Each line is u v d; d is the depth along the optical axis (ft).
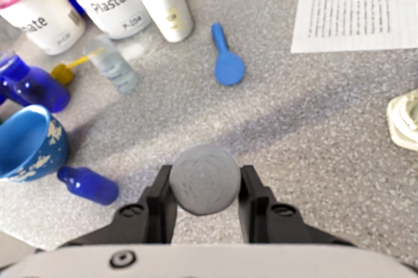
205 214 0.355
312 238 0.277
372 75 0.939
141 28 1.585
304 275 0.165
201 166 0.370
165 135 1.121
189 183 0.369
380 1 1.093
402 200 0.722
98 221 1.020
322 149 0.867
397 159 0.777
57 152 1.115
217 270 0.169
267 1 1.338
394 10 1.046
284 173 0.870
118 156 1.152
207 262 0.179
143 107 1.253
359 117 0.879
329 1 1.191
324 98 0.957
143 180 1.045
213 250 0.196
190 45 1.367
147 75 1.363
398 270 0.176
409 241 0.673
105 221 1.009
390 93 0.884
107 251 0.195
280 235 0.253
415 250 0.661
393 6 1.058
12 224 1.164
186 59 1.322
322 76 1.006
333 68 1.008
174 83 1.263
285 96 1.018
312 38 1.116
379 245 0.690
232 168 0.365
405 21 1.004
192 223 0.890
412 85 0.872
